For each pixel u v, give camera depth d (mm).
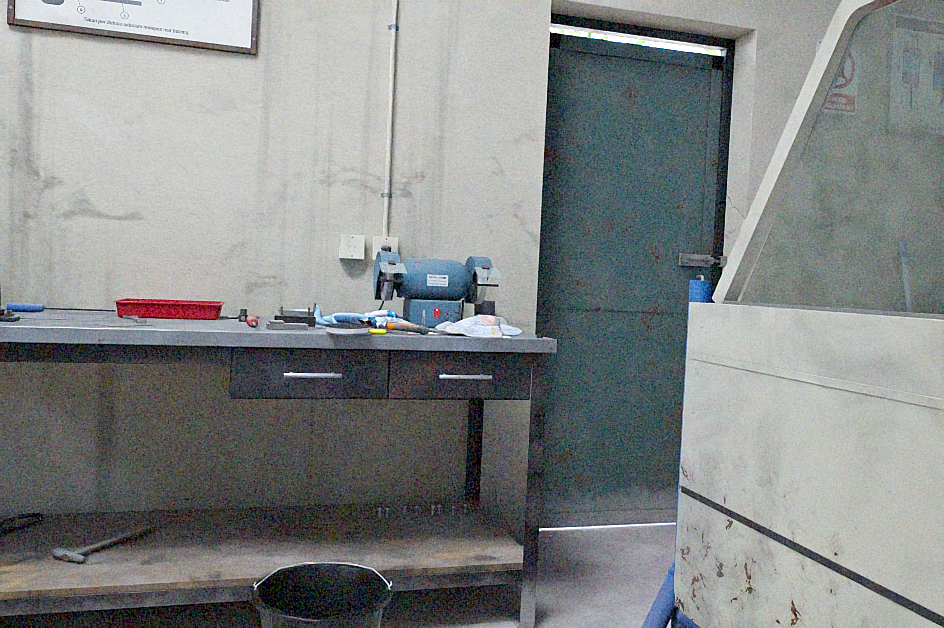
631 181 3296
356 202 2831
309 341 2100
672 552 3068
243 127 2714
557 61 3175
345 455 2862
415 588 2231
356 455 2873
